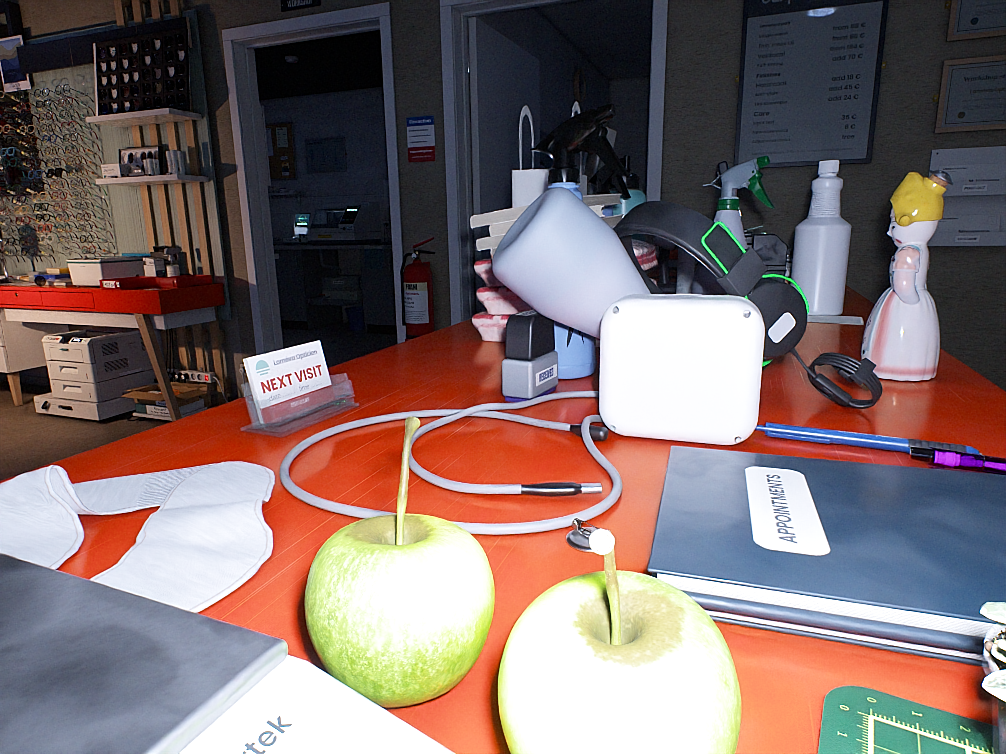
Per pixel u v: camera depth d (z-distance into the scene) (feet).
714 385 1.447
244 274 11.917
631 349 1.494
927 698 0.699
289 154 23.173
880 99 7.727
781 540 0.922
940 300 7.950
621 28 15.496
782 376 2.163
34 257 13.745
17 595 0.679
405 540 0.736
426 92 9.829
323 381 1.870
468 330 3.241
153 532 1.082
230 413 1.840
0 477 9.212
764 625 0.821
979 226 7.612
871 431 1.585
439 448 1.518
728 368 1.428
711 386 1.449
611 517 1.144
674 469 1.195
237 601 0.905
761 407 1.806
